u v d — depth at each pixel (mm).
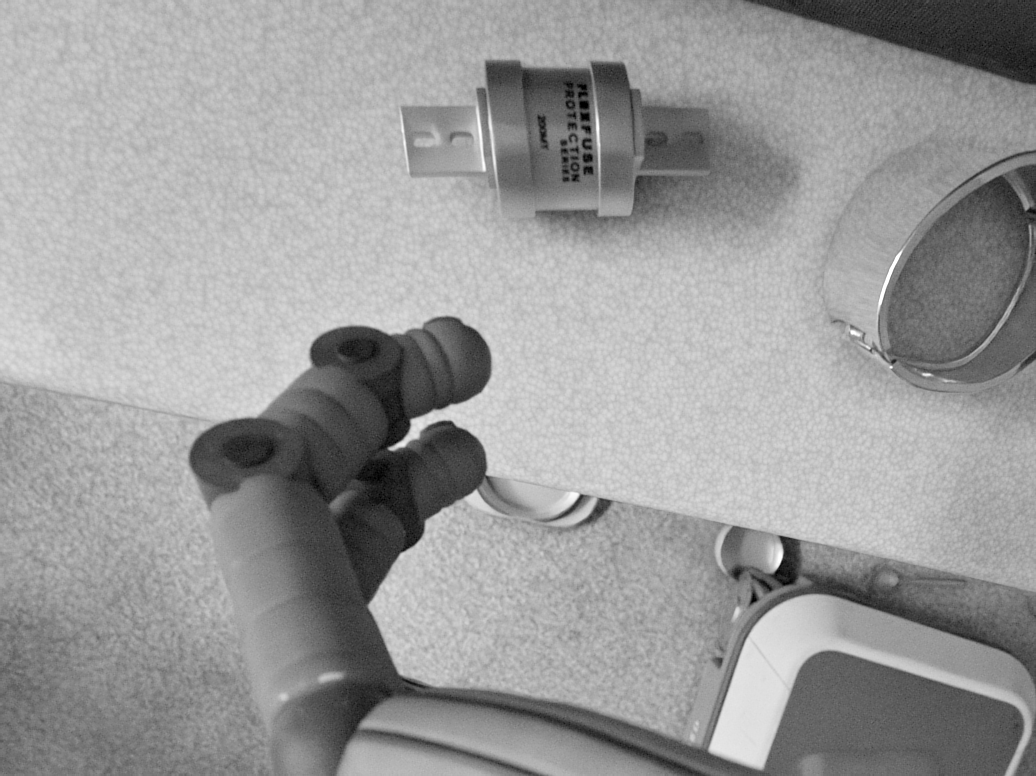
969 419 232
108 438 952
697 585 1159
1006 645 1286
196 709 1088
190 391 193
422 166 172
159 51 168
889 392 225
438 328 118
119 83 169
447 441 129
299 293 190
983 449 236
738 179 199
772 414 222
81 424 941
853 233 201
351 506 120
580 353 207
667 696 1211
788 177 201
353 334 114
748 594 1073
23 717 1048
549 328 204
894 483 235
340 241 188
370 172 184
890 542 241
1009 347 218
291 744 83
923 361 222
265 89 174
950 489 239
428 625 1108
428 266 193
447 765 76
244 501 96
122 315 185
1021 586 257
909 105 200
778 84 193
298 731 83
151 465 972
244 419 102
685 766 77
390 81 178
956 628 1152
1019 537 249
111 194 176
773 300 211
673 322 209
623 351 209
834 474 231
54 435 939
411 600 1090
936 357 224
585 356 208
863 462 231
